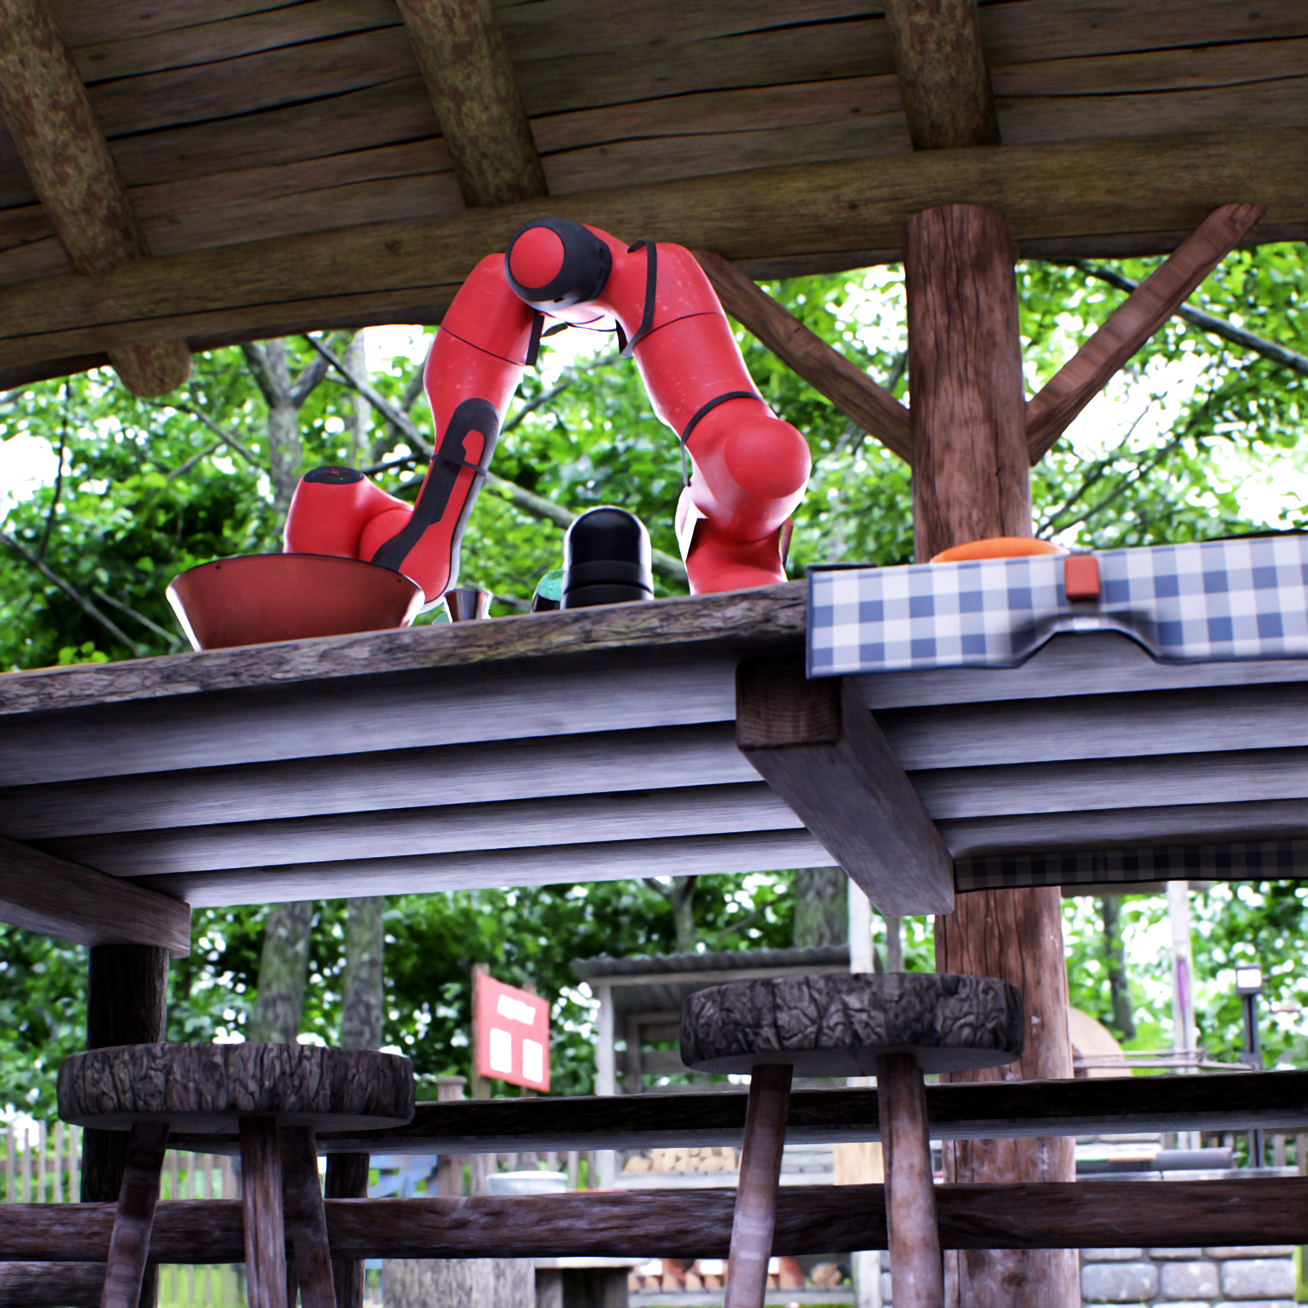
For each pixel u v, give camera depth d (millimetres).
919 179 3439
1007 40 3471
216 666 1553
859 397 3476
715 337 2103
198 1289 12058
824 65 3571
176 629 26890
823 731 1456
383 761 1764
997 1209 1732
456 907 27854
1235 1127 2169
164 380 4240
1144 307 3363
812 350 3507
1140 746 1741
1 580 26851
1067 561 1364
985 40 3476
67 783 1814
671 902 28203
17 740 1657
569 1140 2185
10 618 24416
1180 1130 2201
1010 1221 1729
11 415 14211
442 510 2244
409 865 2231
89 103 3517
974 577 1393
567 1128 2122
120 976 2299
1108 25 3410
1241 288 13577
